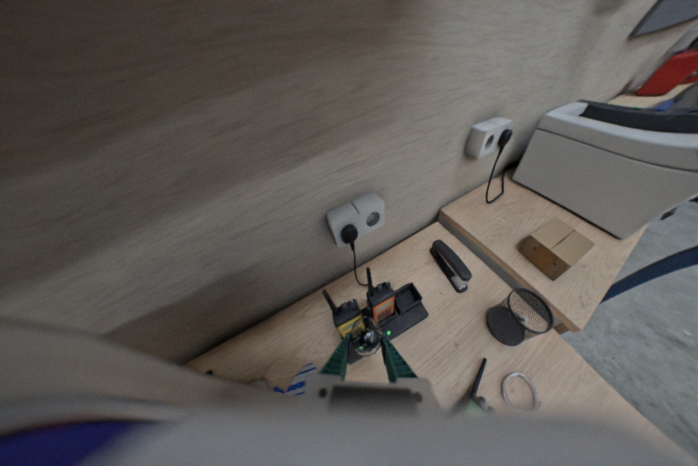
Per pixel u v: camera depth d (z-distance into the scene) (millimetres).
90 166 155
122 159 168
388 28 219
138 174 183
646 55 708
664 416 593
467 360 328
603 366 726
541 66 399
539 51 364
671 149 272
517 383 288
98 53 121
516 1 264
